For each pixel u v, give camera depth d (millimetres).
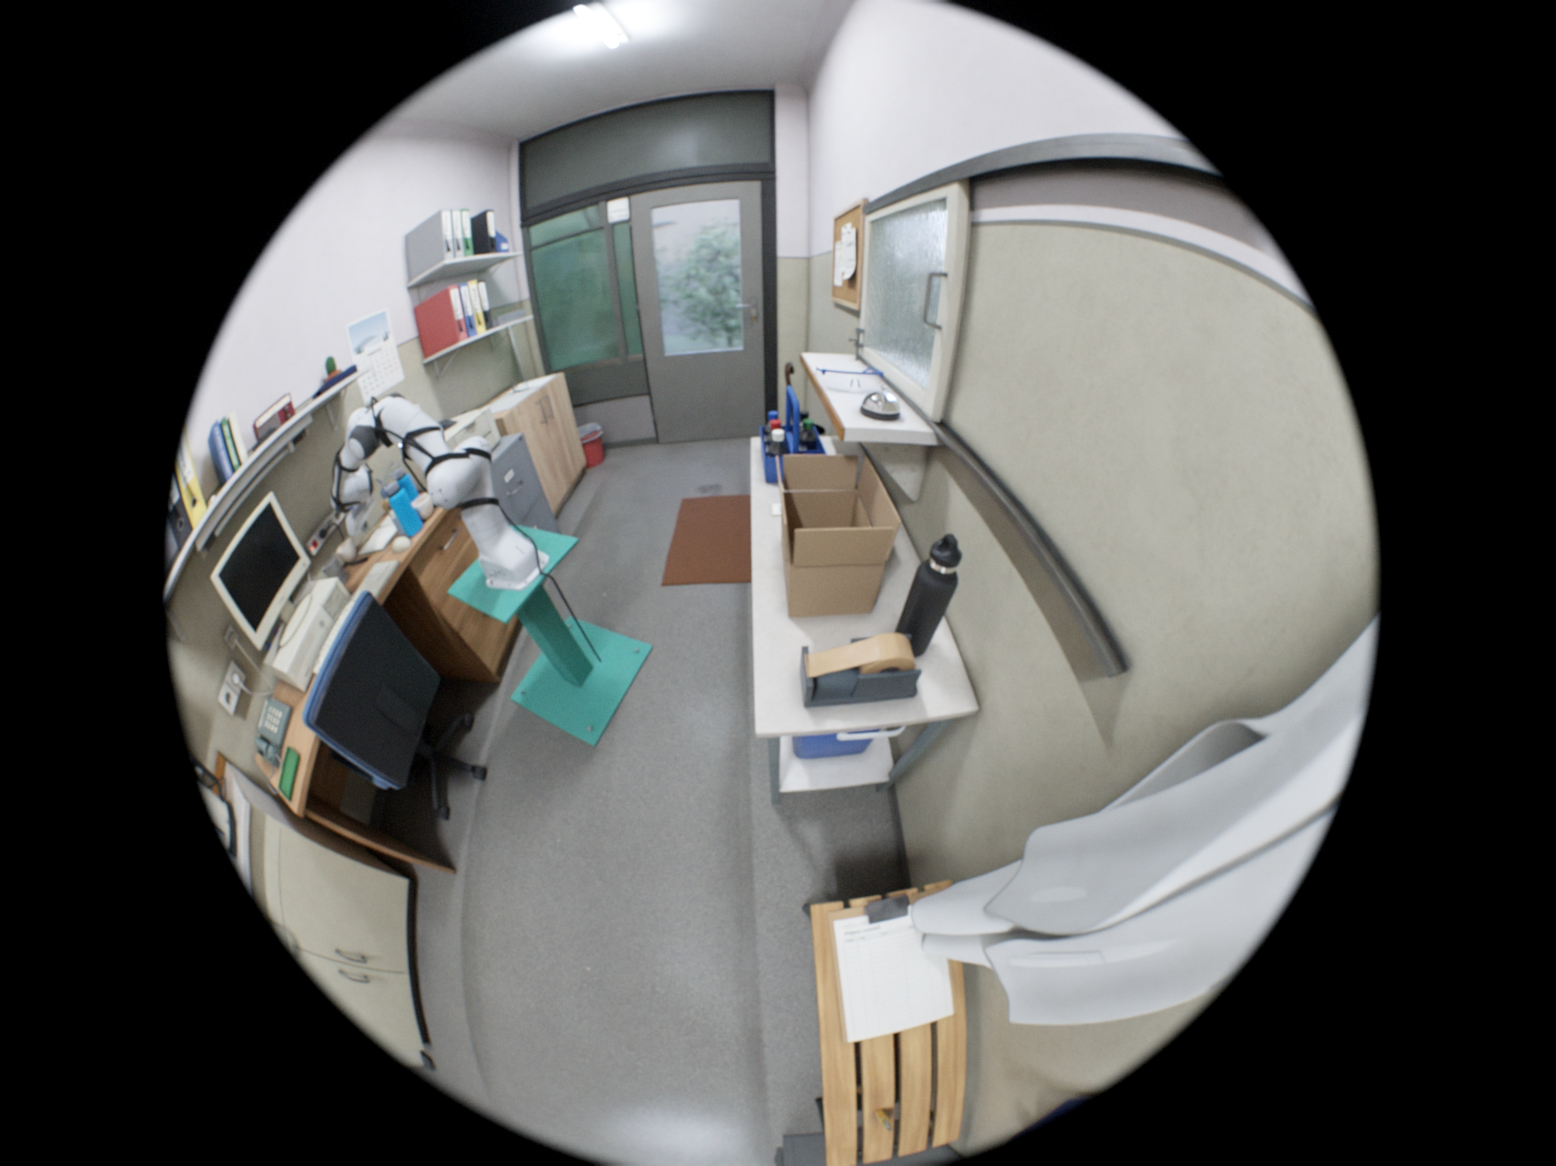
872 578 687
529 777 1068
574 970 602
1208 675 166
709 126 1101
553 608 1130
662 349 2302
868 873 892
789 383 1522
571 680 1326
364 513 819
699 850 954
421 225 588
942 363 594
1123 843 181
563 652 1213
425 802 896
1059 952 164
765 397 2648
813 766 1007
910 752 820
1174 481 204
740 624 1580
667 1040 464
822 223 1398
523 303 1860
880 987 399
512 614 830
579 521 2134
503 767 1078
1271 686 87
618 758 1159
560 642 1190
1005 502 465
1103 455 299
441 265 806
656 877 880
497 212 1157
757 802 1071
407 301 851
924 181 404
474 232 947
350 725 468
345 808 588
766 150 1288
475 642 1178
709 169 1362
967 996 369
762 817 1035
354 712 493
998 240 347
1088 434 316
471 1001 356
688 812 1041
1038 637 448
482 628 1231
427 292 961
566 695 1308
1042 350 356
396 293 752
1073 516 367
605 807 1030
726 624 1581
